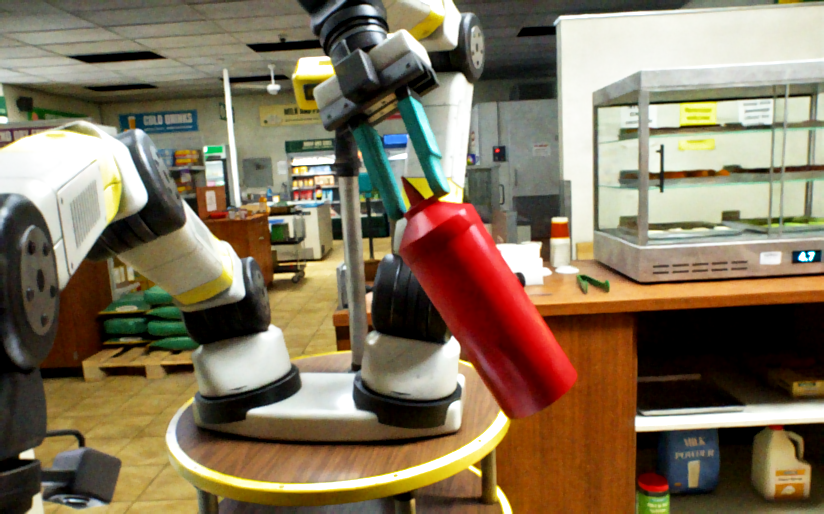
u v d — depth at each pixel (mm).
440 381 838
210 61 8623
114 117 12194
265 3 5920
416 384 831
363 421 833
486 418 904
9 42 6867
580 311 1621
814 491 2026
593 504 1735
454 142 868
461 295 503
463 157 906
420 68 522
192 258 666
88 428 3138
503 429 886
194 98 12110
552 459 1713
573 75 3392
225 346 897
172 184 578
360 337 1118
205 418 886
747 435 2392
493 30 7673
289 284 7101
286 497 729
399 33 532
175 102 12128
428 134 535
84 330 4012
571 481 1724
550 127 9864
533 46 8851
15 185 266
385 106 563
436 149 538
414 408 819
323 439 844
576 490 1728
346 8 551
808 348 2224
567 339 1655
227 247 836
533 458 1714
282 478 754
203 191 6228
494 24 7357
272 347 903
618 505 1734
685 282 1792
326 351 4318
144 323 4071
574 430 1698
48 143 396
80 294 3988
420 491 1120
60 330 3893
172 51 7820
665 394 1934
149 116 12172
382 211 12251
